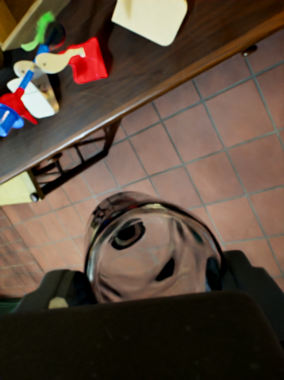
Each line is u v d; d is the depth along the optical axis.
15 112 0.287
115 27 0.348
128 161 1.529
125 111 0.394
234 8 0.282
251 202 1.298
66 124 0.452
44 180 1.930
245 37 0.288
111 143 1.531
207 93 1.186
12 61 0.449
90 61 0.380
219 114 1.199
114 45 0.358
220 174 1.312
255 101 1.112
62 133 0.464
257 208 1.297
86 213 1.870
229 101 1.158
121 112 0.396
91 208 1.827
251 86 1.096
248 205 1.311
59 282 0.095
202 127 1.258
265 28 0.277
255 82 1.084
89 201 1.808
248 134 1.178
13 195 1.319
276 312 0.072
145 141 1.426
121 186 1.628
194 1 0.296
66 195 1.888
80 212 1.895
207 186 1.370
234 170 1.272
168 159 1.408
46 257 2.342
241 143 1.207
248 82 1.095
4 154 0.562
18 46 0.398
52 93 0.435
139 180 1.548
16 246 2.492
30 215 2.190
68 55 0.332
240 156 1.232
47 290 0.091
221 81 1.140
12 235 2.443
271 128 1.126
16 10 0.397
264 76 1.061
